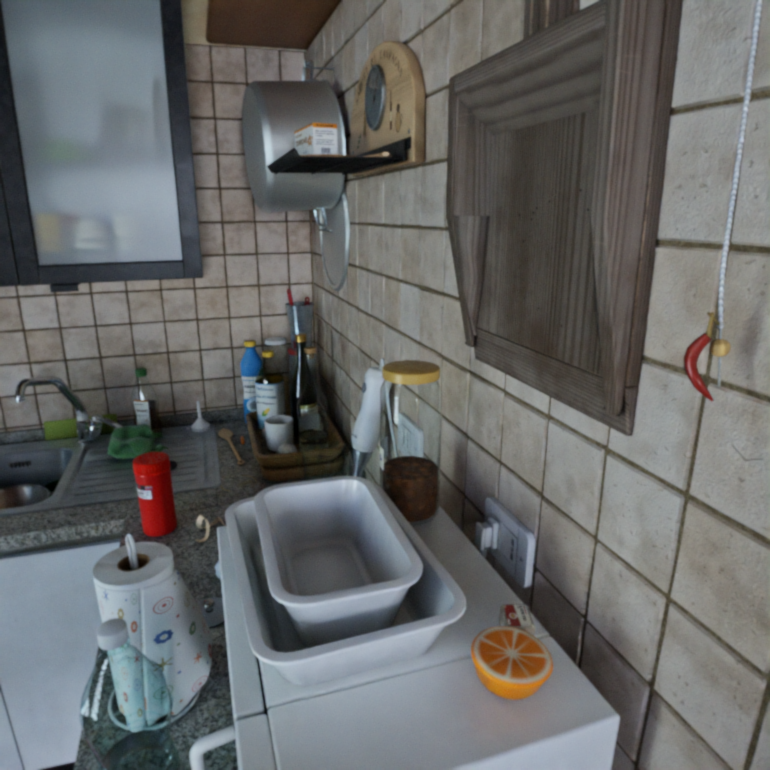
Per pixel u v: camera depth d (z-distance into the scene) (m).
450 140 0.714
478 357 0.808
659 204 0.472
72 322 1.762
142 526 1.273
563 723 0.490
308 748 0.468
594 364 0.551
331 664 0.516
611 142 0.444
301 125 1.312
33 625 1.353
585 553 0.620
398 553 0.605
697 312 0.449
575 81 0.508
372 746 0.470
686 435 0.472
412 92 0.909
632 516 0.543
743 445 0.420
